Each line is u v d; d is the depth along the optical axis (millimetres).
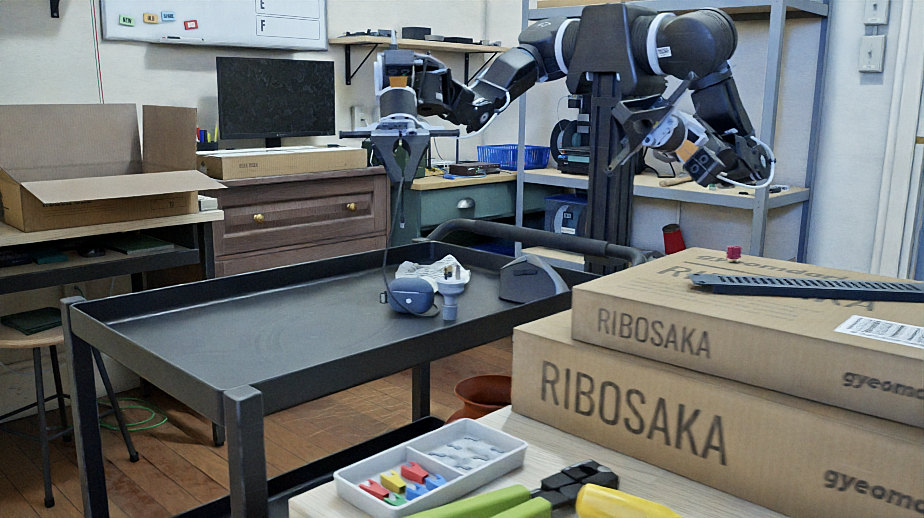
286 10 2998
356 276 1233
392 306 1027
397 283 1019
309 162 2649
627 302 732
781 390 645
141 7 2588
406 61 1080
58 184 1820
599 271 1405
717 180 1206
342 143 3317
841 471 596
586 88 1409
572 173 3179
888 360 585
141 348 777
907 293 730
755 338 654
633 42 1265
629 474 705
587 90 1408
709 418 672
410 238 2990
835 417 598
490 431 749
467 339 892
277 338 920
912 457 558
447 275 992
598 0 2869
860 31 2645
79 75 2489
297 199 2653
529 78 1391
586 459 733
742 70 2962
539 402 809
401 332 951
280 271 1141
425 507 624
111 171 2287
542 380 802
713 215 3138
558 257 3158
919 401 575
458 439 761
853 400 607
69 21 2438
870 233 2722
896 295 732
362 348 890
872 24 2589
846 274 844
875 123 2656
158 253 2128
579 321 772
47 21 2390
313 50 3133
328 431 2466
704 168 1058
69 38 2447
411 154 1107
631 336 735
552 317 859
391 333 947
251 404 658
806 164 2846
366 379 787
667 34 1220
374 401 2713
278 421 2533
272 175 2548
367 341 915
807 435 612
